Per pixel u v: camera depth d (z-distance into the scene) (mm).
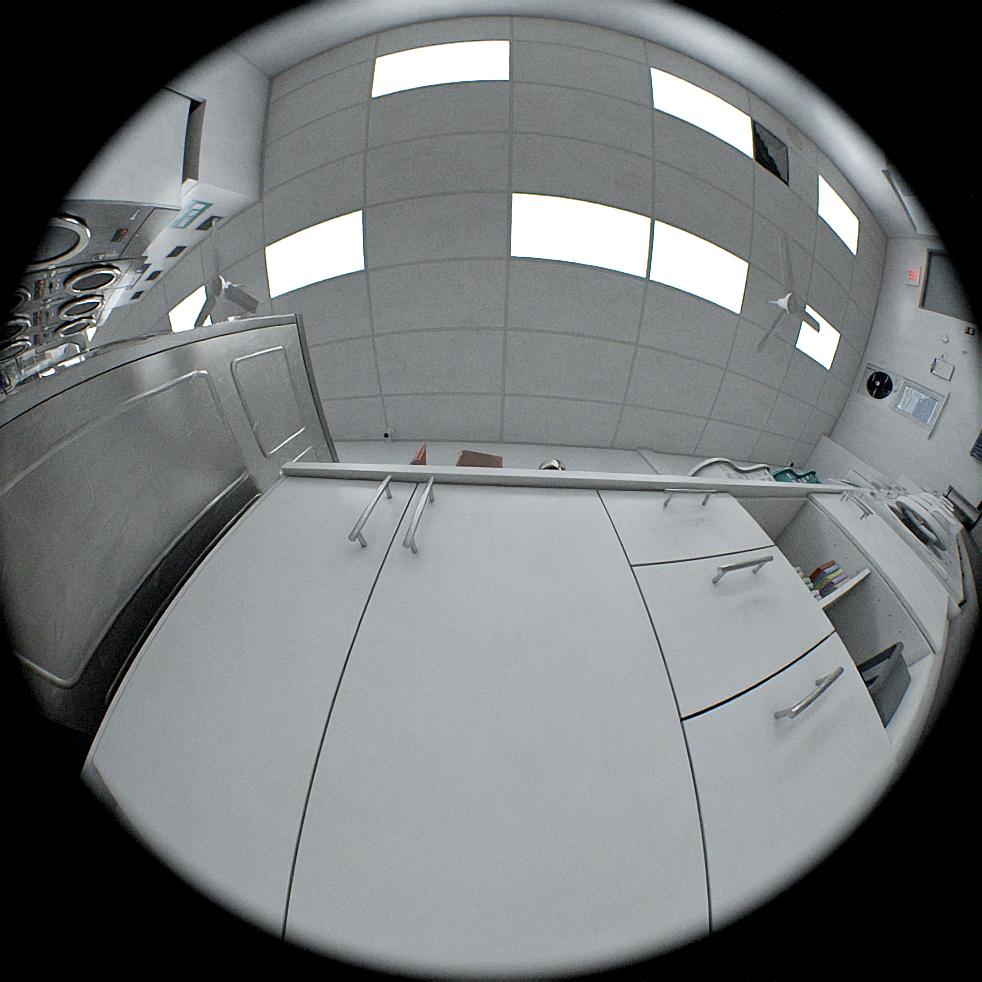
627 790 98
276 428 575
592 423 2260
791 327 1255
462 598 299
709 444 2272
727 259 1110
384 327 1790
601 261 1391
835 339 1066
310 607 260
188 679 115
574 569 337
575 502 466
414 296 1642
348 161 832
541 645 245
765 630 196
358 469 508
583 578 323
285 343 547
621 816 77
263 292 1446
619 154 779
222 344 336
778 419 1925
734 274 1172
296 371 623
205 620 191
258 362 464
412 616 272
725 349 1625
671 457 2330
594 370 1954
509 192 1113
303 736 127
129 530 155
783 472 708
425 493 414
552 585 316
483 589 311
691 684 174
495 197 1145
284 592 269
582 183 1008
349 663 210
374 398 2190
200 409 316
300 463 529
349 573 316
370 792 99
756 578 274
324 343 1838
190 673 122
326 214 1116
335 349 1883
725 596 262
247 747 91
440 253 1433
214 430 363
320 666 198
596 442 2380
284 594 267
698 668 188
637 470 2077
